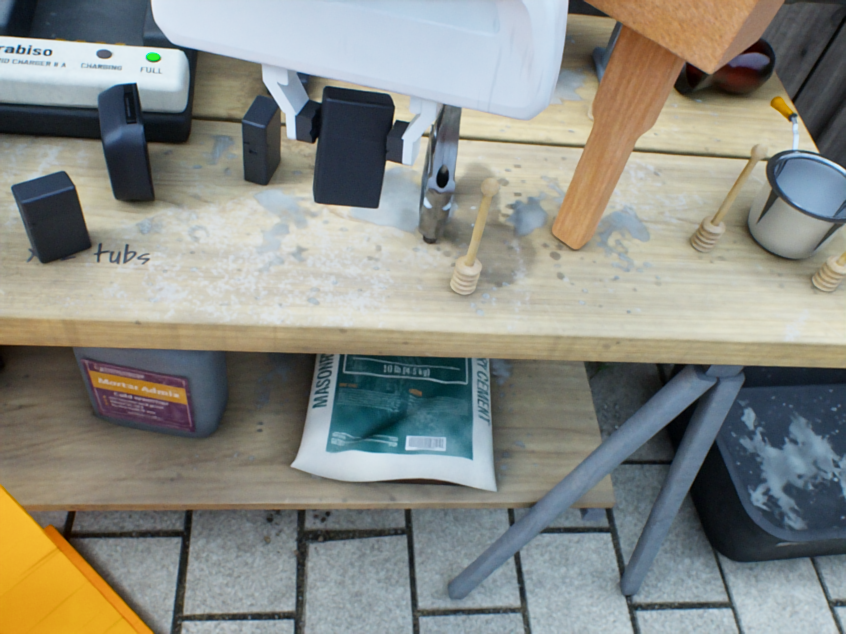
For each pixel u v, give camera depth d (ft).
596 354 2.096
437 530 3.903
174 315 1.863
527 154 2.414
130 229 1.999
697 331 2.083
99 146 2.157
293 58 1.273
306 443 2.938
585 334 2.024
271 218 2.095
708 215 2.369
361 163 1.422
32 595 1.984
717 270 2.233
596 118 1.898
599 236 2.244
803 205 2.381
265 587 3.616
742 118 2.696
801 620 3.912
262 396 3.174
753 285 2.218
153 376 2.682
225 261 1.984
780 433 4.557
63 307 1.829
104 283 1.887
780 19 3.147
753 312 2.155
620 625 3.759
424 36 1.189
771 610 3.919
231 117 2.320
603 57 2.696
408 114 2.442
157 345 1.926
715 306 2.147
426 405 3.016
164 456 2.958
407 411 3.018
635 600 3.844
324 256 2.044
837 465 4.483
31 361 3.113
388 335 1.960
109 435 2.976
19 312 1.805
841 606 4.005
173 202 2.076
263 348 1.967
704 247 2.259
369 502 2.973
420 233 2.145
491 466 3.017
